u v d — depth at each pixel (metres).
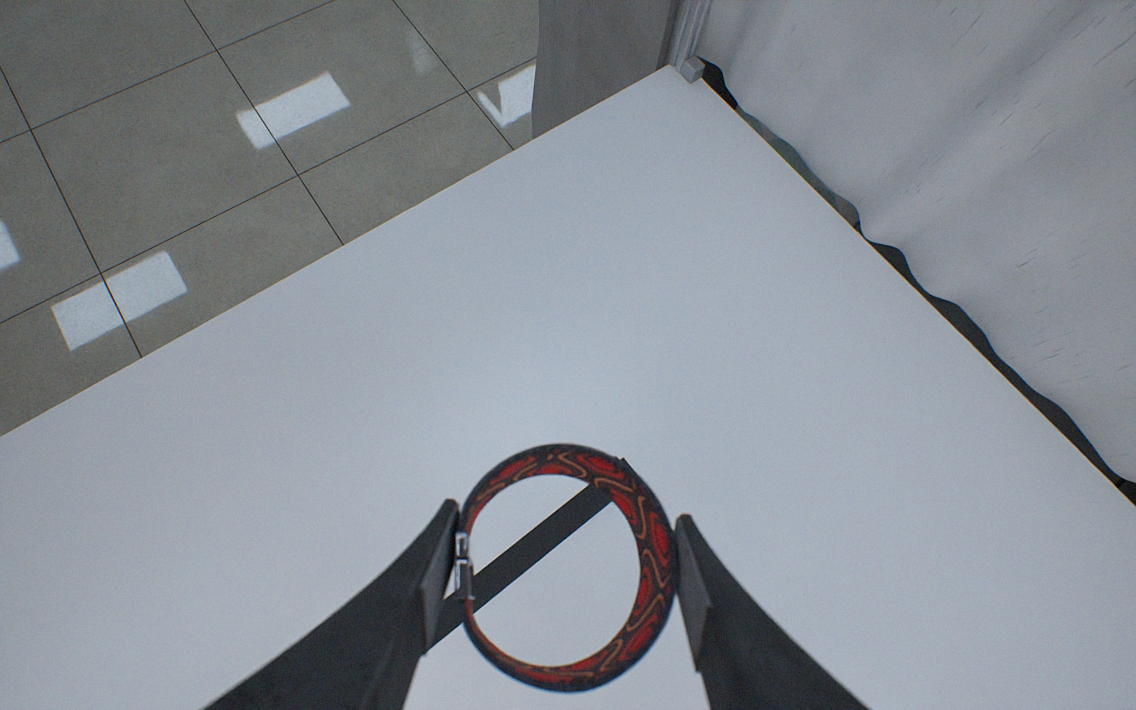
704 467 0.461
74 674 0.395
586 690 0.132
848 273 0.528
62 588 0.413
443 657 0.407
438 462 0.454
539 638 0.413
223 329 0.486
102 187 1.510
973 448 0.475
